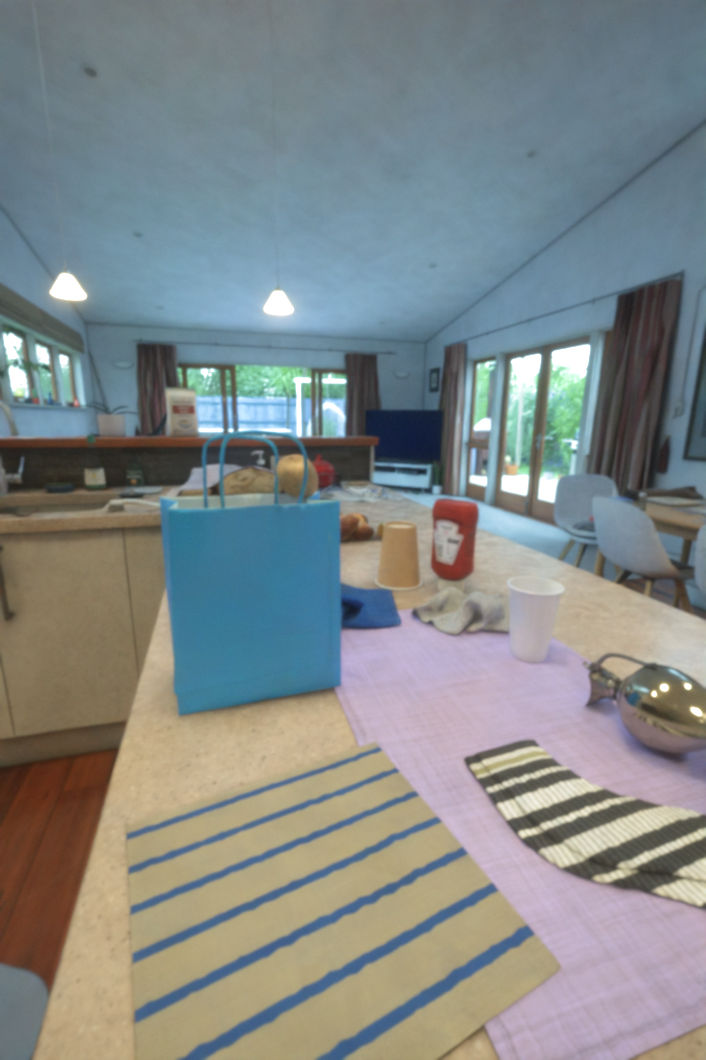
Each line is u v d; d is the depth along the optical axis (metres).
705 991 0.262
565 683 0.567
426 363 8.671
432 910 0.302
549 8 2.781
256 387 19.430
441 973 0.268
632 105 3.505
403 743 0.460
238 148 3.772
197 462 2.182
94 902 0.308
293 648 0.526
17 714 1.593
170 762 0.433
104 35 2.837
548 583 0.630
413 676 0.580
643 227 4.257
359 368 8.301
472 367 7.305
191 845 0.348
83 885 0.320
